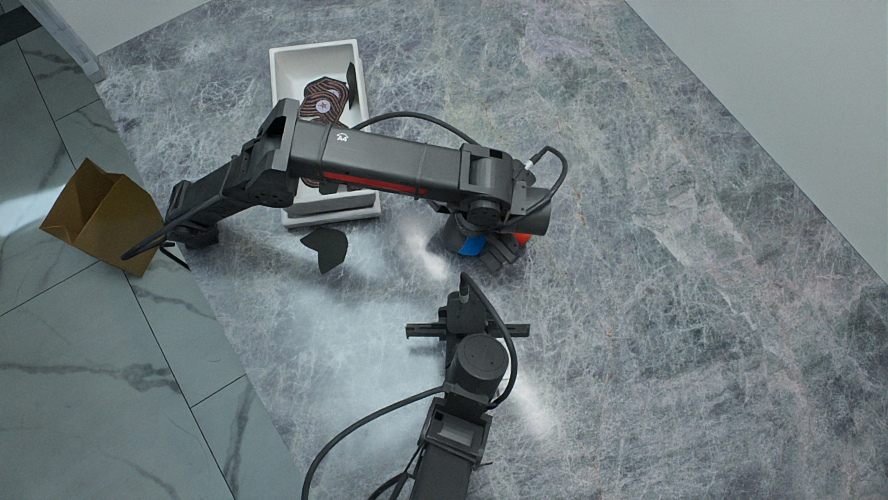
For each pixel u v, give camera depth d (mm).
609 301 897
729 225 947
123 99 998
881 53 730
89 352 1685
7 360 1670
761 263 925
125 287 1756
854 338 886
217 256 905
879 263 909
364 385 844
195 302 1746
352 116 979
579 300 896
